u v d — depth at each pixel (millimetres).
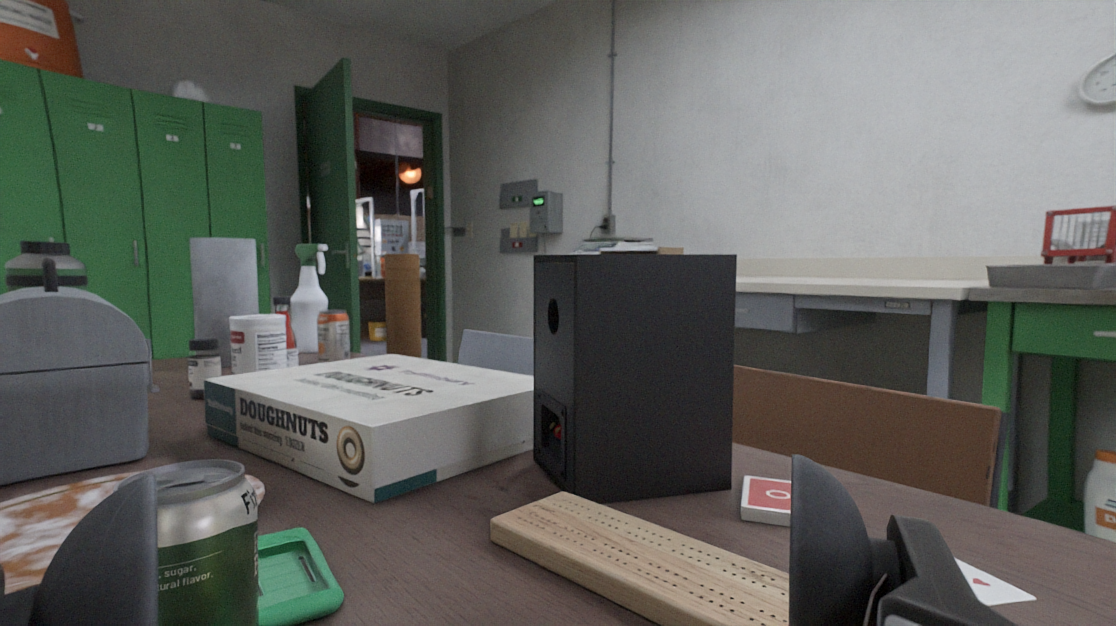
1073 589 490
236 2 4032
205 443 822
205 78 3942
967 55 2432
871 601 101
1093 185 2212
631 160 3649
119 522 99
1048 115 2280
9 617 98
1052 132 2273
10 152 3084
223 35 3993
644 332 609
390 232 11682
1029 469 2366
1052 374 2242
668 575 437
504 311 4652
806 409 999
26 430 696
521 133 4381
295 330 1608
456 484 665
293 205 4320
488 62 4615
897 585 109
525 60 4304
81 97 3216
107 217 3293
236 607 329
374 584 465
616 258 594
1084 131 2225
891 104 2618
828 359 2861
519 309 4515
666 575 437
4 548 542
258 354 1032
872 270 2683
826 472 118
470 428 701
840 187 2781
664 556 464
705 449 641
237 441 803
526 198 4356
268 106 4180
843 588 103
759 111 3043
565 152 4060
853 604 104
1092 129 2214
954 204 2473
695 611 394
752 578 434
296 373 891
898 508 615
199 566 313
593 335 593
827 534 105
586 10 3855
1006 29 2357
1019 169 2332
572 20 3948
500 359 1555
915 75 2552
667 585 423
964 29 2438
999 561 519
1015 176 2340
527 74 4297
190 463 359
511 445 756
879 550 113
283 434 721
